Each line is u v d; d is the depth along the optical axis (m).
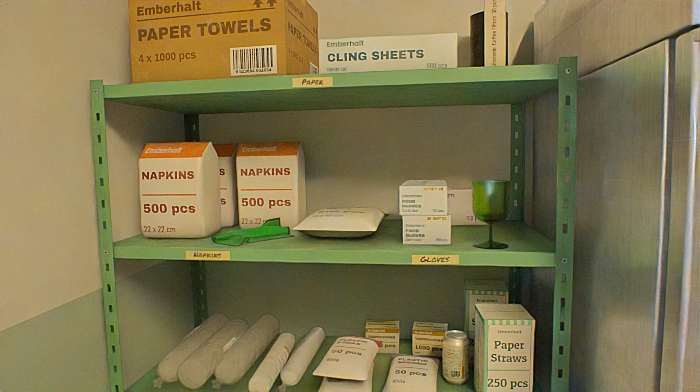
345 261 0.945
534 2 1.268
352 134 1.380
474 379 1.087
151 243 1.048
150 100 1.059
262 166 1.191
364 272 1.412
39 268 0.888
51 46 0.919
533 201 1.270
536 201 1.238
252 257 0.976
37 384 0.877
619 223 0.723
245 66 1.018
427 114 1.341
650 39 0.618
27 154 0.861
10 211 0.823
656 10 0.600
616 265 0.734
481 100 1.190
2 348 0.801
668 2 0.570
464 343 1.097
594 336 0.826
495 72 0.867
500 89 0.983
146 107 1.204
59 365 0.934
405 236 0.989
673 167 0.566
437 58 0.945
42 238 0.896
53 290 0.923
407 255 0.924
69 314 0.966
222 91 0.954
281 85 0.934
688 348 0.547
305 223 1.044
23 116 0.852
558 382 0.897
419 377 1.054
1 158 0.805
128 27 1.172
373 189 1.385
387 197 1.381
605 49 0.770
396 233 1.126
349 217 1.046
